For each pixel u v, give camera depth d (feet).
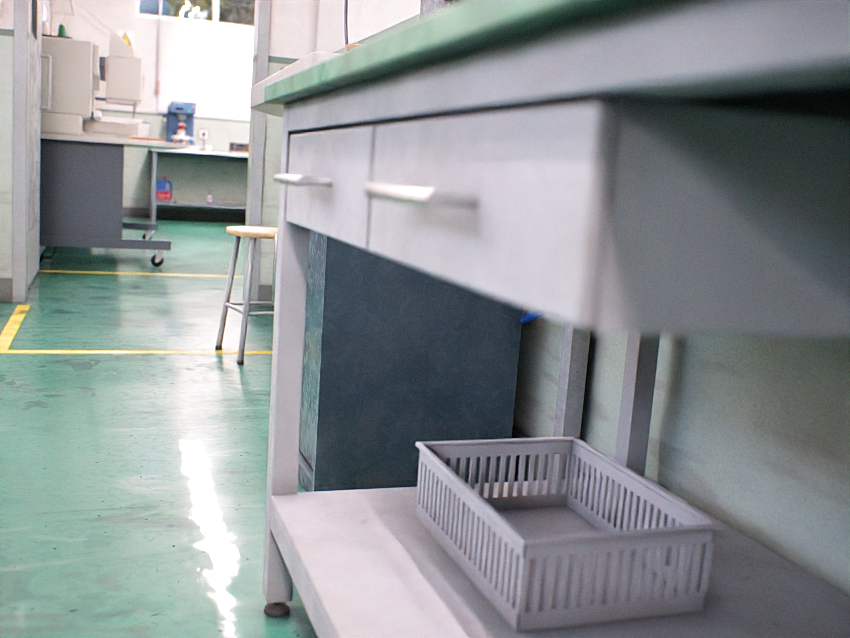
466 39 1.917
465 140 2.111
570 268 1.626
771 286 1.745
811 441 4.125
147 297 14.729
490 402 6.455
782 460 4.302
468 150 2.092
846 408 3.930
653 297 1.661
